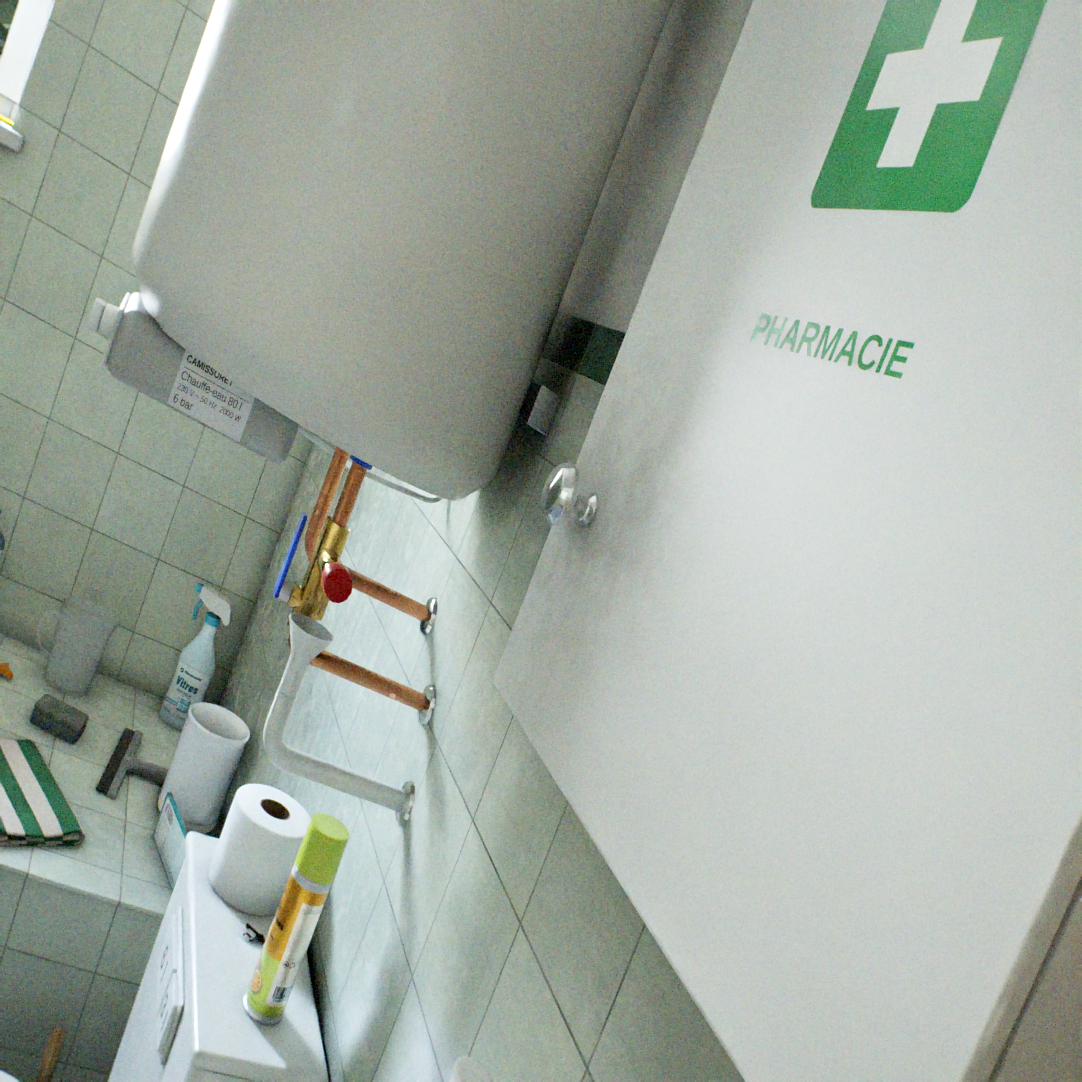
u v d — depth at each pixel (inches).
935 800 12.50
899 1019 12.03
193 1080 38.60
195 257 32.86
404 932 39.68
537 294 37.09
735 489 18.20
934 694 12.99
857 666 14.31
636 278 39.28
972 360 14.11
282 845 47.59
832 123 18.98
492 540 43.72
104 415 78.68
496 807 35.88
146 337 34.98
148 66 73.91
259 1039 40.65
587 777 19.75
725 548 17.92
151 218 34.88
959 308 14.63
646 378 22.53
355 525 65.30
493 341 35.81
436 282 33.40
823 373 16.97
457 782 39.46
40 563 79.38
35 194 72.87
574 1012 28.09
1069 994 11.44
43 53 70.78
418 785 42.88
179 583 84.30
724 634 17.21
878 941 12.63
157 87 74.53
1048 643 11.75
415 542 53.22
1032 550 12.32
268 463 84.85
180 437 81.44
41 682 76.40
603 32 34.65
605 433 23.54
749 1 37.71
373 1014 39.98
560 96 34.17
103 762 71.67
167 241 33.65
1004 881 11.35
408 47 31.52
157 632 84.56
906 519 14.32
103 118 73.53
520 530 41.33
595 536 22.45
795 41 21.11
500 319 35.69
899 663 13.65
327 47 31.55
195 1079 38.58
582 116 35.34
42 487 78.07
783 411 17.63
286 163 31.91
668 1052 24.24
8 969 57.80
